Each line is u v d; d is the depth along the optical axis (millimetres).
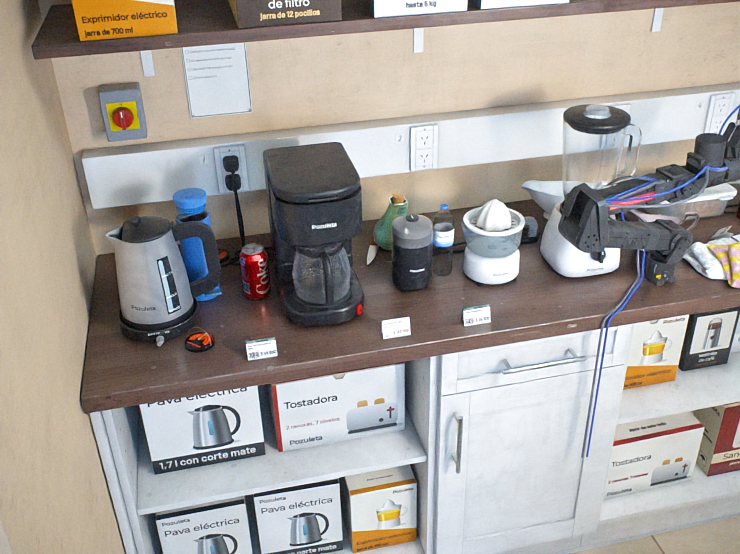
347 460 1927
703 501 2270
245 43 1848
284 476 1886
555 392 1887
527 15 1621
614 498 2269
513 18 1617
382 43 1928
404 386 1947
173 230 1647
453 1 1576
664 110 2138
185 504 1832
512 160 2174
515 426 1924
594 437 1998
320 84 1942
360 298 1750
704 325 2126
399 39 1933
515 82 2061
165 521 1924
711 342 2164
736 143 1720
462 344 1695
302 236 1604
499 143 2070
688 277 1871
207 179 1932
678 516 2353
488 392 1837
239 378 1602
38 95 1564
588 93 2127
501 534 2101
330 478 1898
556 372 1856
